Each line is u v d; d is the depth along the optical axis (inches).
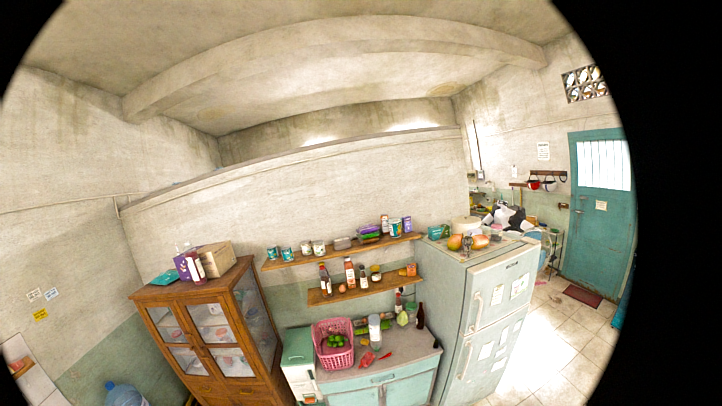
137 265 55.68
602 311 28.47
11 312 12.73
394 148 46.71
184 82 51.58
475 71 81.04
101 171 45.06
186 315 36.58
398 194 49.15
